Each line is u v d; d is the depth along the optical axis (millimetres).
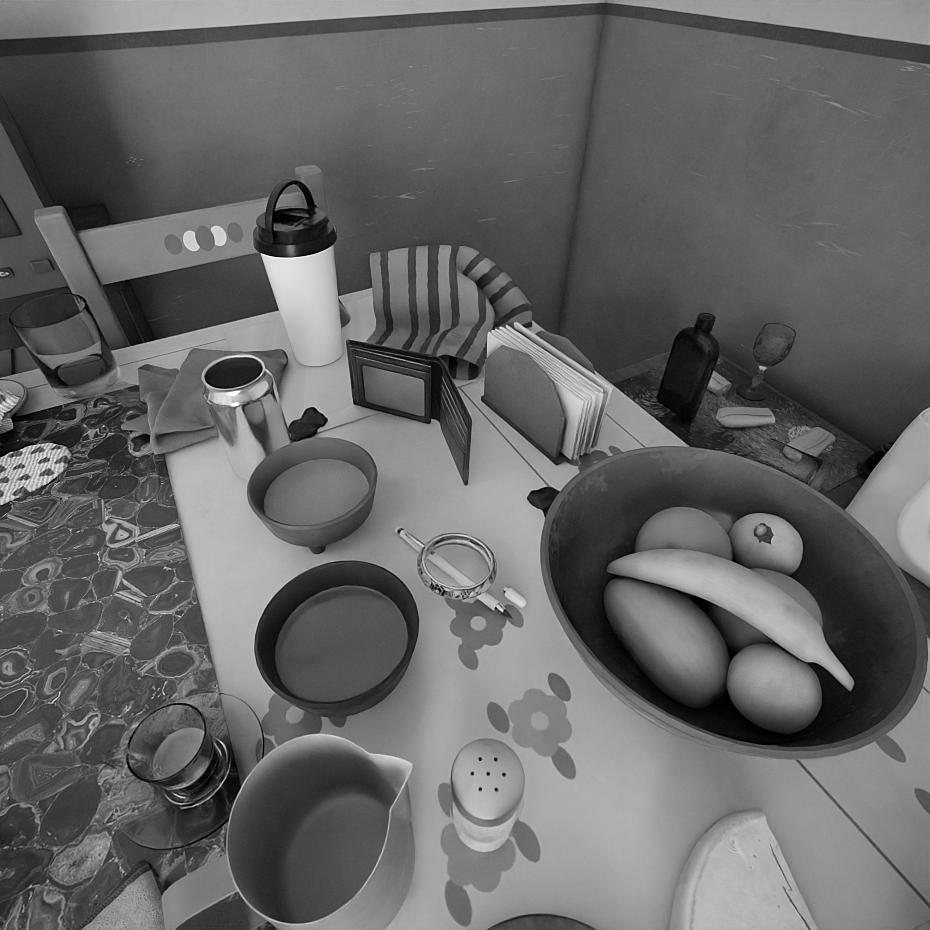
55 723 405
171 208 1129
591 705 416
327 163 1217
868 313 1016
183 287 1233
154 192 1098
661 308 1453
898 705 332
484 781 296
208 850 350
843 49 915
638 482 502
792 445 1041
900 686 346
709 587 383
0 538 528
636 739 399
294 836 354
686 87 1183
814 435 1060
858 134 937
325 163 1215
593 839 355
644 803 370
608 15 1296
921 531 707
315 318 679
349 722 408
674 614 395
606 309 1644
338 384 704
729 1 1048
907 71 853
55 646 449
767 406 1166
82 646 449
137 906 314
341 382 707
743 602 368
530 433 618
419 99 1227
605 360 1727
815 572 453
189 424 611
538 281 1715
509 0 1190
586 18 1292
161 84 1003
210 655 443
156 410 638
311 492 517
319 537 473
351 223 1325
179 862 345
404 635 413
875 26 869
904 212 916
